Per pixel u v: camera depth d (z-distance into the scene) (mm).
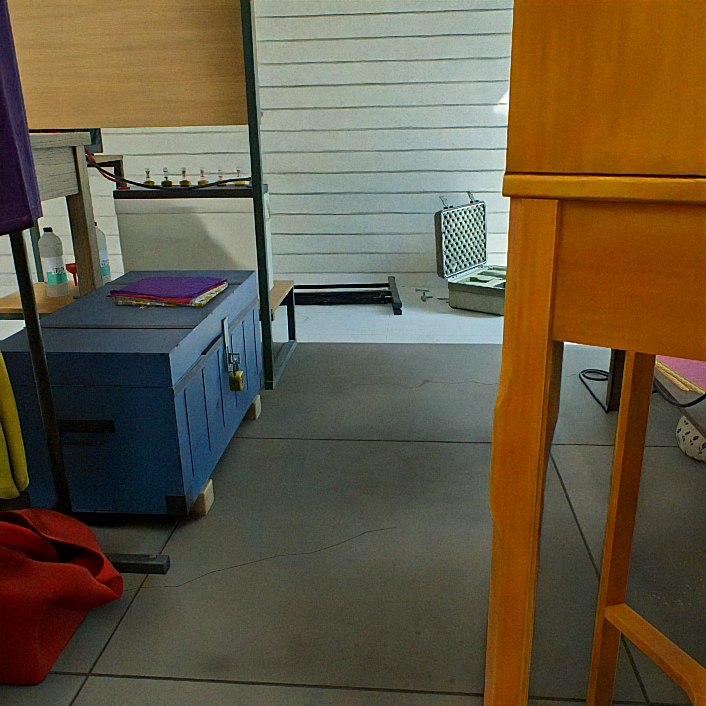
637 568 1410
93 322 1626
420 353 2715
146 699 1115
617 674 1145
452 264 3369
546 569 1413
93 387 1440
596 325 406
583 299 405
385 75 3453
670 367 1857
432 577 1395
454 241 3363
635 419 906
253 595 1354
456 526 1567
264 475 1809
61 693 1130
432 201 3631
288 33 3429
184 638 1245
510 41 3355
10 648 1120
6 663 1128
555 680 1136
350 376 2489
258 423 2120
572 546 1486
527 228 407
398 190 3628
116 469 1499
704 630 1238
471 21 3341
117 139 3670
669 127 355
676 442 1942
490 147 3520
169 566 1437
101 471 1504
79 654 1213
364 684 1136
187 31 2070
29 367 1438
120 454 1486
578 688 1119
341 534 1546
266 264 2252
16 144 833
